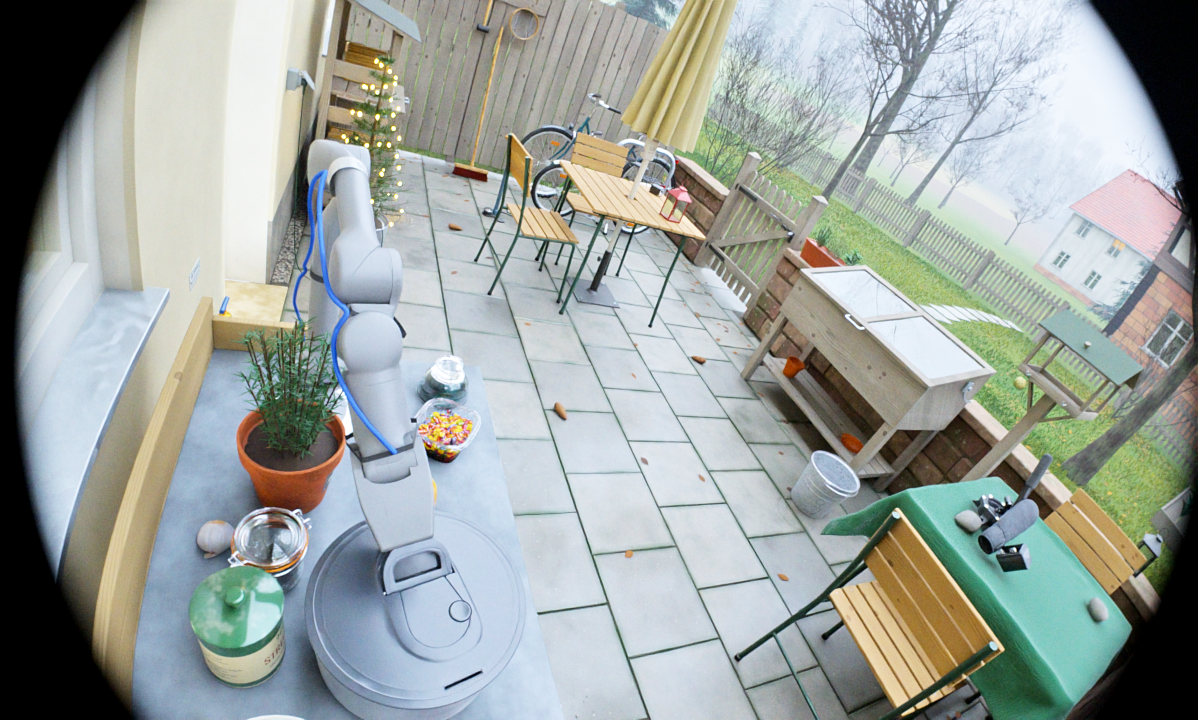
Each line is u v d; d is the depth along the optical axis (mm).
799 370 3379
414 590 604
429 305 2861
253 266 2391
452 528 700
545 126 4561
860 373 2764
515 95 4635
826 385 3622
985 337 8017
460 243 3594
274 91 1969
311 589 564
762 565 2250
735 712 1649
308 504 753
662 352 3441
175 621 573
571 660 1604
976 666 1129
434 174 4454
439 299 2943
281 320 2312
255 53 1855
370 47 3123
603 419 2639
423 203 3894
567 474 2242
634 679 1633
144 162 747
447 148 4737
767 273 4325
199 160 1057
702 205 5062
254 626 510
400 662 537
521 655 728
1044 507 2336
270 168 2150
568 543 1961
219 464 769
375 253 555
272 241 2396
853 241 9925
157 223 859
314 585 569
